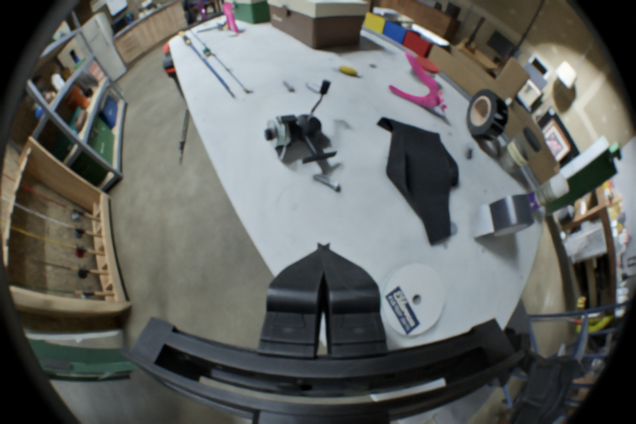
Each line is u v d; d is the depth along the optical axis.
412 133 0.332
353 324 0.061
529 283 0.916
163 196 1.081
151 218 1.022
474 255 0.279
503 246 0.285
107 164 0.915
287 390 0.054
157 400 0.564
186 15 1.377
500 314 0.234
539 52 0.703
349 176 0.321
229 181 0.311
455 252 0.281
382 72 0.450
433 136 0.326
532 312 0.815
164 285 0.885
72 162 0.599
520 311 0.339
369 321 0.062
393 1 1.841
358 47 0.507
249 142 0.340
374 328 0.058
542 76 0.856
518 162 0.304
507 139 0.413
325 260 0.101
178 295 0.875
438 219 0.288
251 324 0.859
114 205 1.036
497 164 0.362
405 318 0.219
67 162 0.555
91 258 0.760
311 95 0.392
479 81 0.398
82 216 0.737
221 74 0.431
